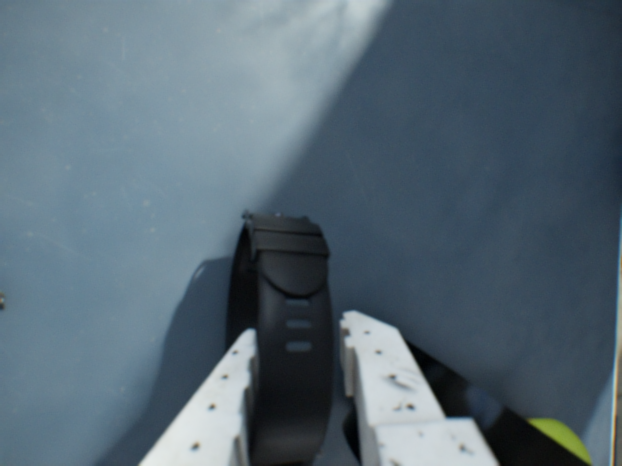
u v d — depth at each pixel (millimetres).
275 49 149
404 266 182
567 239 225
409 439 55
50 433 132
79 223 129
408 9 170
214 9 139
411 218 181
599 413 254
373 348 94
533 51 201
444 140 184
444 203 188
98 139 129
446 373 120
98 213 131
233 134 146
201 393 81
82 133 127
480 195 196
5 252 122
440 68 179
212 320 149
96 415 137
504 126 198
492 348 210
